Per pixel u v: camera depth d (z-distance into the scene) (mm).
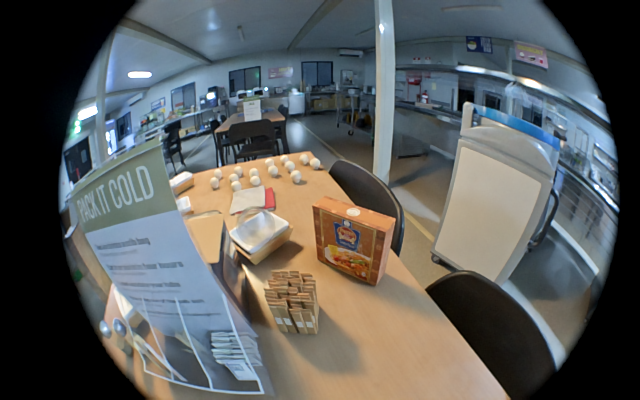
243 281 310
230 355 176
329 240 357
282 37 4218
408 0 1797
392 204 493
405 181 2386
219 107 5414
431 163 2939
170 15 882
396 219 457
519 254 681
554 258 971
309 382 183
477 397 100
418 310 289
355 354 228
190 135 5891
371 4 2202
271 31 3489
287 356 221
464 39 2735
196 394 102
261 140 2475
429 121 2161
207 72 5078
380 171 2045
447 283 319
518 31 1134
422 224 1670
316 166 789
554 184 793
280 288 241
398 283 345
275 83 6336
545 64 1062
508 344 170
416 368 193
